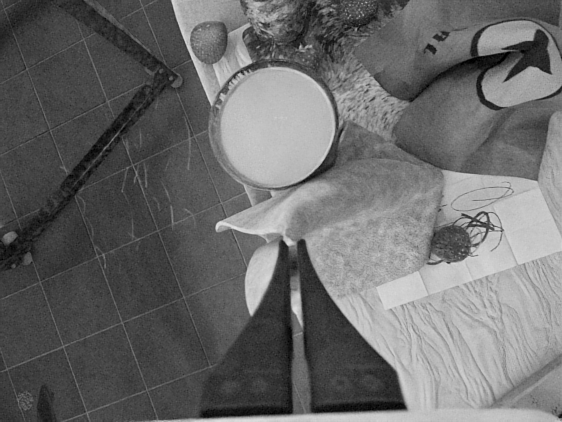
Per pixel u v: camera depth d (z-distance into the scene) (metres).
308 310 0.159
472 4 0.376
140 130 1.402
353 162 0.312
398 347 0.401
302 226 0.214
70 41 1.451
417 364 0.398
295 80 0.272
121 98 1.415
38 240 1.465
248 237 1.332
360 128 0.395
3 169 1.493
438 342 0.395
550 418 0.112
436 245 0.366
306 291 0.168
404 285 0.401
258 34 0.401
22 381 1.470
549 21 0.375
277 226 0.213
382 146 0.394
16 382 1.475
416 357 0.398
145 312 1.393
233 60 0.433
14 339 1.478
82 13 0.865
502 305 0.385
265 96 0.275
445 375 0.394
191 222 1.366
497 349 0.386
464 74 0.348
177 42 1.381
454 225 0.375
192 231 1.366
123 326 1.407
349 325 0.150
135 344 1.397
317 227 0.246
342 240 0.407
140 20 1.406
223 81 0.435
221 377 0.134
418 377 0.398
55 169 1.456
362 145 0.396
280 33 0.380
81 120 1.441
